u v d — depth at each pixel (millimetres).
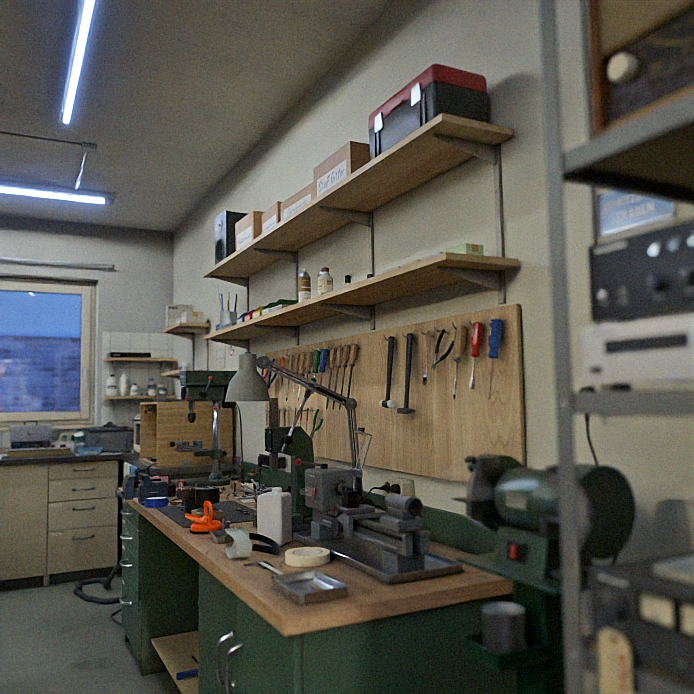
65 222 5276
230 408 3957
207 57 2789
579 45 1611
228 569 1780
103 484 4725
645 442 1421
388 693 1483
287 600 1497
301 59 2818
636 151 1019
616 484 1256
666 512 1372
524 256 1769
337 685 1429
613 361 951
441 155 1935
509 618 1278
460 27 2046
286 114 3351
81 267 5306
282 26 2566
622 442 1474
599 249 1008
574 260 1611
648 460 1413
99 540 4684
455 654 1572
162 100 3181
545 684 1300
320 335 2926
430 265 1738
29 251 5140
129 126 3476
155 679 2986
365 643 1467
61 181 4322
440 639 1557
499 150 1860
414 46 2282
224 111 3314
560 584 1239
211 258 4563
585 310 1577
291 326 3139
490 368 1851
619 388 969
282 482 3247
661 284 903
